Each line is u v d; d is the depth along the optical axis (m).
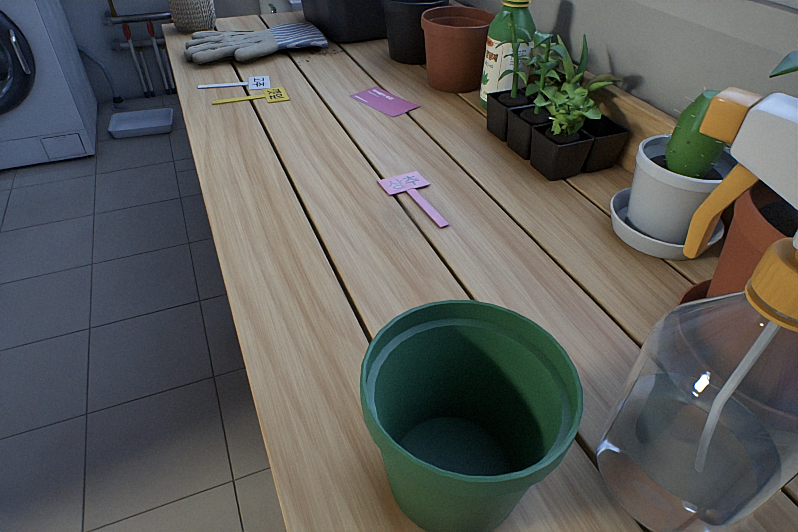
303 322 0.394
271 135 0.626
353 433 0.323
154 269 1.642
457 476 0.205
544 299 0.417
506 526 0.281
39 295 1.544
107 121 2.437
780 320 0.200
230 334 1.441
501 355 0.289
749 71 0.460
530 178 0.560
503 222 0.497
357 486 0.297
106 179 2.046
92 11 2.353
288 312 0.401
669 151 0.434
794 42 0.420
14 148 2.032
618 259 0.457
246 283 0.425
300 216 0.499
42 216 1.850
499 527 0.281
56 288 1.568
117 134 2.290
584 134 0.546
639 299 0.419
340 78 0.768
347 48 0.871
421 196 0.524
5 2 1.747
